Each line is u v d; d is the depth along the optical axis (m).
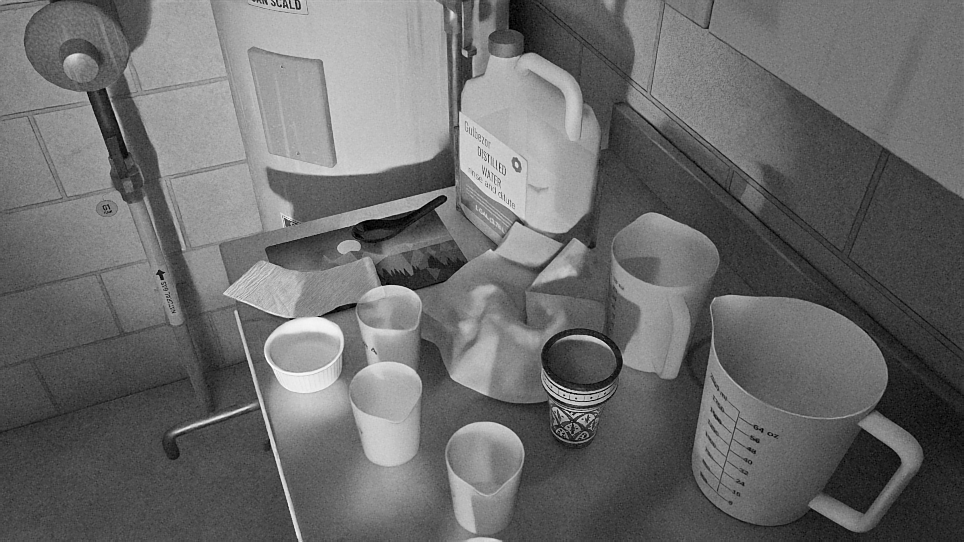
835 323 0.749
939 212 0.771
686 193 1.115
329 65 1.162
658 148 1.152
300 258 1.080
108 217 1.745
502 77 0.983
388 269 1.062
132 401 2.053
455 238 1.115
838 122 0.858
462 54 1.221
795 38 0.470
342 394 0.903
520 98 0.965
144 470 1.895
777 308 0.767
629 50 1.200
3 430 1.981
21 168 1.607
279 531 1.772
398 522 0.781
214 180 1.790
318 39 1.137
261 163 1.361
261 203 1.457
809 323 0.766
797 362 0.797
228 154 1.765
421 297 1.024
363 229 1.112
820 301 0.921
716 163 1.074
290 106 1.215
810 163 0.912
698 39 1.041
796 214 0.956
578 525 0.778
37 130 1.574
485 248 1.099
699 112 1.080
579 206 1.018
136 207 1.595
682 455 0.840
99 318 1.893
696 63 1.058
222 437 1.966
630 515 0.786
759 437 0.691
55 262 1.761
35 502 1.832
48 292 1.799
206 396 1.981
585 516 0.785
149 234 1.644
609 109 1.301
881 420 0.665
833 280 0.927
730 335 0.775
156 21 1.537
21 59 1.486
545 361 0.785
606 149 1.287
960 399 0.794
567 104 0.920
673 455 0.840
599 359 0.825
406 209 1.167
